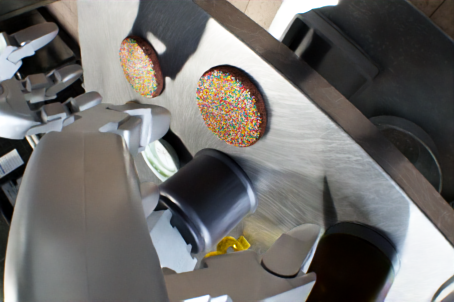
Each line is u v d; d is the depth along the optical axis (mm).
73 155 77
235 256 96
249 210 350
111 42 385
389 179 202
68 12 2535
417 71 706
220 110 281
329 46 850
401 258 231
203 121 333
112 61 414
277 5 1107
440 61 645
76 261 53
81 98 319
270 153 284
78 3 393
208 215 298
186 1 247
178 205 296
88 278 52
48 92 324
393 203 210
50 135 85
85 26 417
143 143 163
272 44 241
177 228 317
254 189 334
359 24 754
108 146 88
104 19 364
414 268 225
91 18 389
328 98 225
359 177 222
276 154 278
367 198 227
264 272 91
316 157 244
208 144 353
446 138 736
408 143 837
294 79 224
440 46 625
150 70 331
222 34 241
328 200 261
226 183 319
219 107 281
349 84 874
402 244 222
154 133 167
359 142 209
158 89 349
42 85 313
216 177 319
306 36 886
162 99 371
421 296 234
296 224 316
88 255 55
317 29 741
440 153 772
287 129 251
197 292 77
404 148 856
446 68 642
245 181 328
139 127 139
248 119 260
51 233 55
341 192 244
